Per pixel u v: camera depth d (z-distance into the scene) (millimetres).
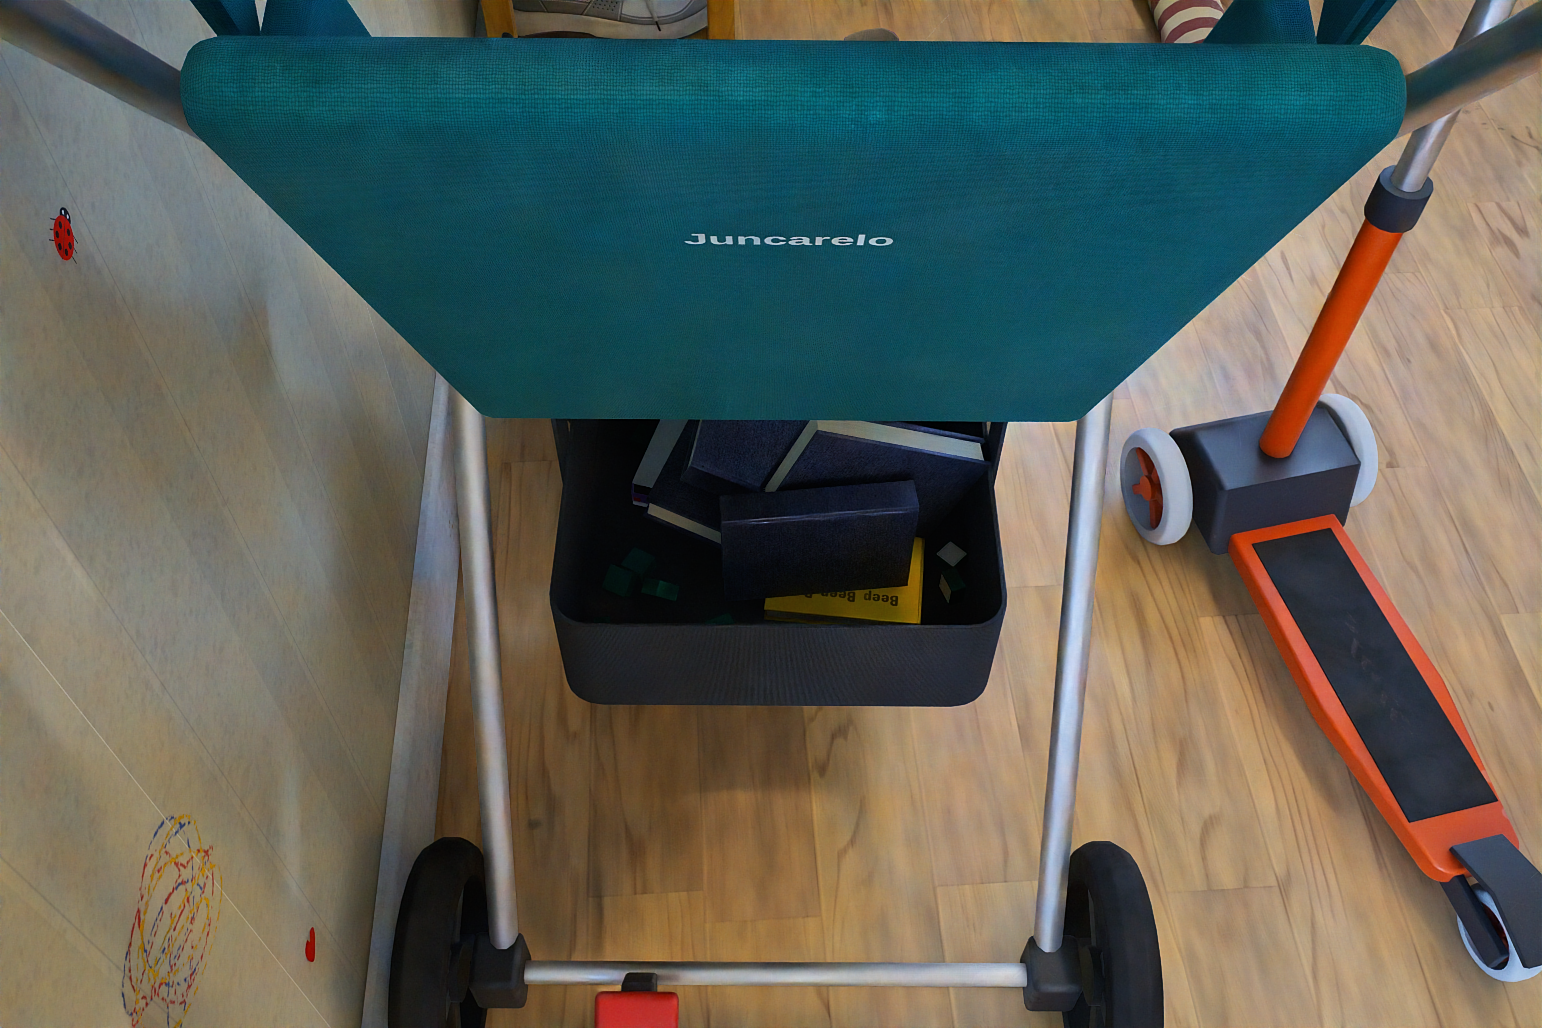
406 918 972
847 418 860
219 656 754
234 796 767
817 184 468
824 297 600
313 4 586
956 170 455
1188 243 526
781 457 1106
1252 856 1216
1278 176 459
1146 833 1228
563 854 1212
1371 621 1285
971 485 1125
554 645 1344
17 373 547
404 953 958
